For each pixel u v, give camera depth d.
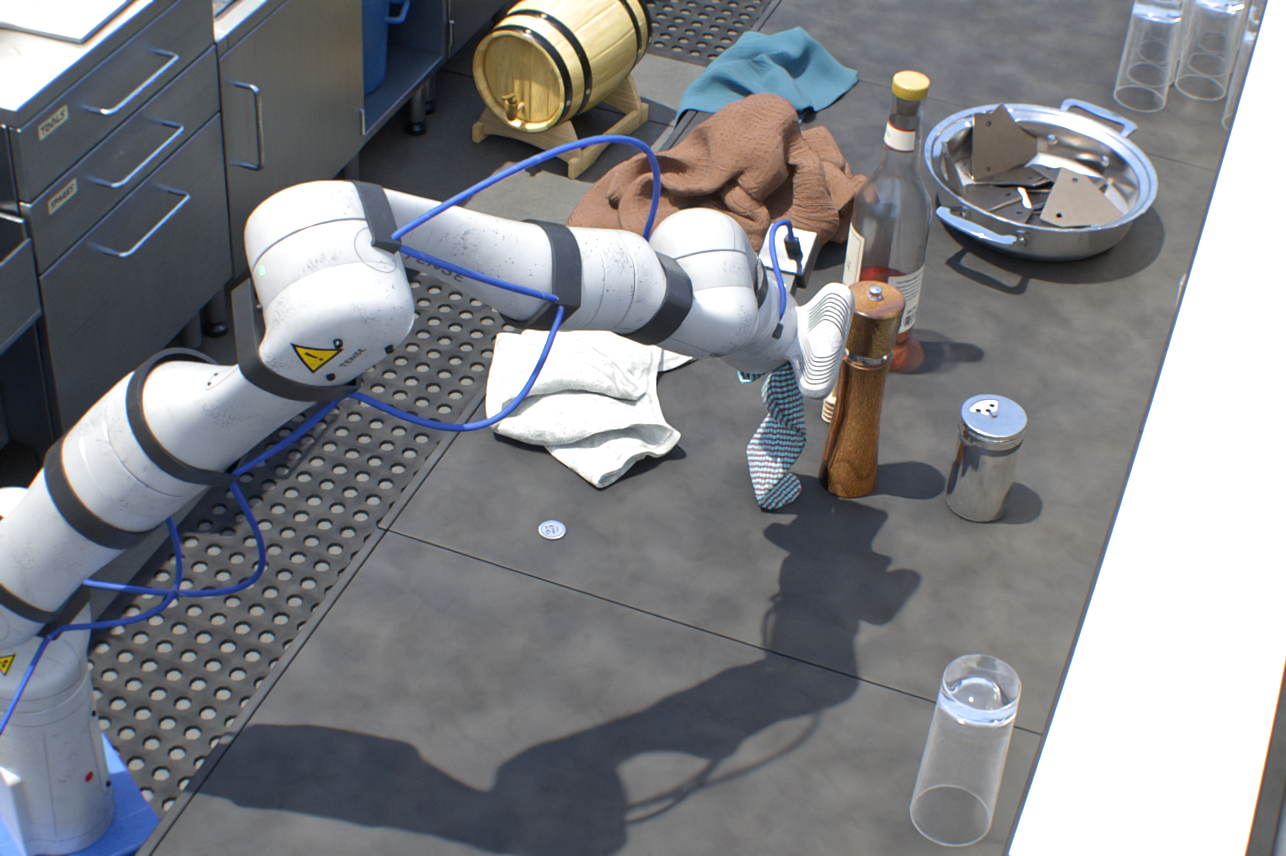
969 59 2.542
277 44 3.291
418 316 3.588
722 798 1.596
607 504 1.857
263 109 3.309
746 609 1.761
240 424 1.295
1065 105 2.340
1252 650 1.280
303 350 1.228
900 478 1.907
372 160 3.974
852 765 1.629
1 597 1.437
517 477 1.878
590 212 2.195
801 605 1.769
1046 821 1.163
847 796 1.604
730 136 2.132
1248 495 1.398
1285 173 1.738
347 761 1.603
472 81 4.230
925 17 2.623
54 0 2.852
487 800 1.581
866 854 1.559
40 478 1.391
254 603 3.010
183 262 3.196
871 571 1.807
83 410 3.022
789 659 1.718
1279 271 1.618
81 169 2.833
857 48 2.546
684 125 2.376
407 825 1.556
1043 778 1.188
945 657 1.729
